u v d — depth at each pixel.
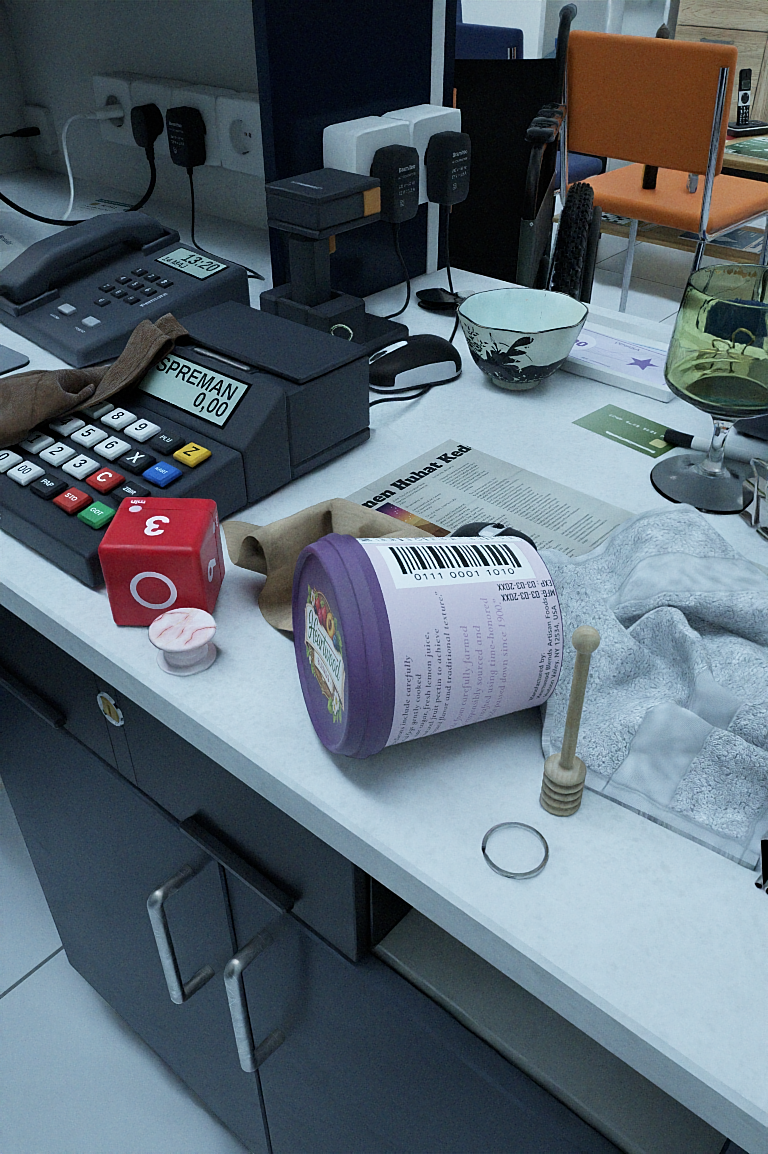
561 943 0.404
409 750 0.495
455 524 0.669
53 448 0.669
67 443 0.684
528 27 4.537
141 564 0.545
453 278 1.091
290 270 0.852
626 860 0.439
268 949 0.636
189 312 0.926
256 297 1.040
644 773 0.469
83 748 0.702
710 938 0.406
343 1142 0.723
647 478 0.722
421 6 0.930
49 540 0.610
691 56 2.036
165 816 0.651
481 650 0.445
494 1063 0.514
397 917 0.571
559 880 0.430
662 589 0.550
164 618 0.547
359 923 0.533
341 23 0.862
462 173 0.968
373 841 0.449
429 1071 0.552
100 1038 1.122
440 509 0.685
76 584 0.612
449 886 0.427
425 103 0.989
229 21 1.125
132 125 1.226
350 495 0.701
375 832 0.452
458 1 3.608
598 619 0.525
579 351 0.906
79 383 0.719
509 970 0.418
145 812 0.672
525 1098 0.499
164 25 1.199
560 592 0.527
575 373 0.873
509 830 0.453
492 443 0.767
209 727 0.511
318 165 0.909
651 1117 0.487
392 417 0.805
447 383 0.860
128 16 1.234
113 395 0.730
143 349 0.717
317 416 0.701
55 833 0.863
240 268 0.949
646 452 0.754
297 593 0.507
